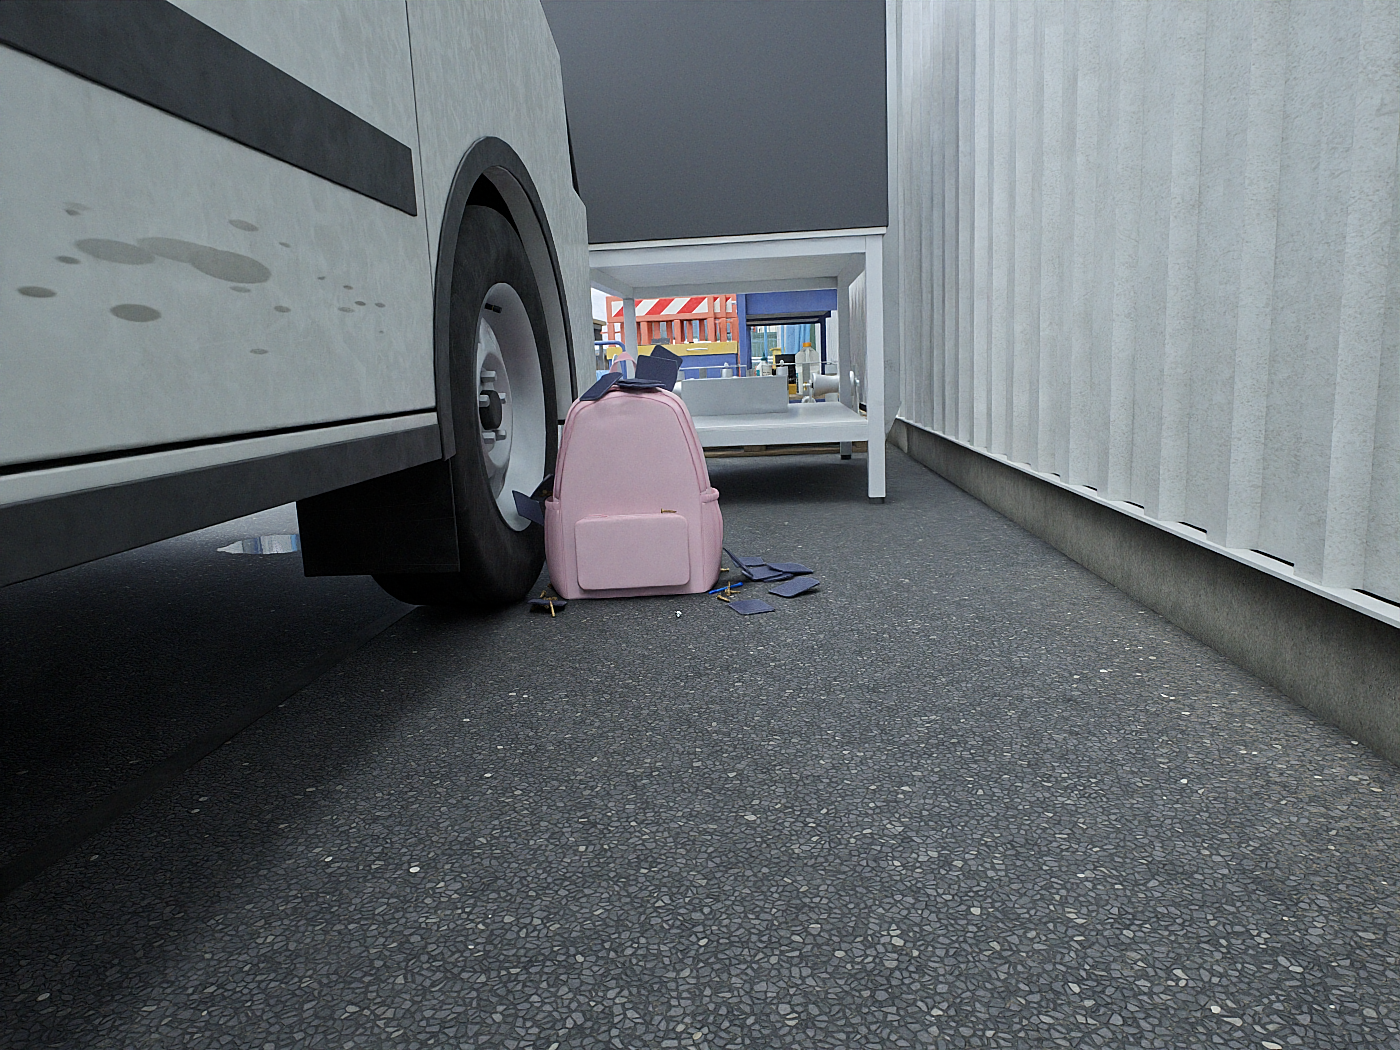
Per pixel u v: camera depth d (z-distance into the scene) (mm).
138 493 613
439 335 1189
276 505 784
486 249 1460
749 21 2365
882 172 2400
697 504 1624
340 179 927
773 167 2421
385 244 1042
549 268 1868
